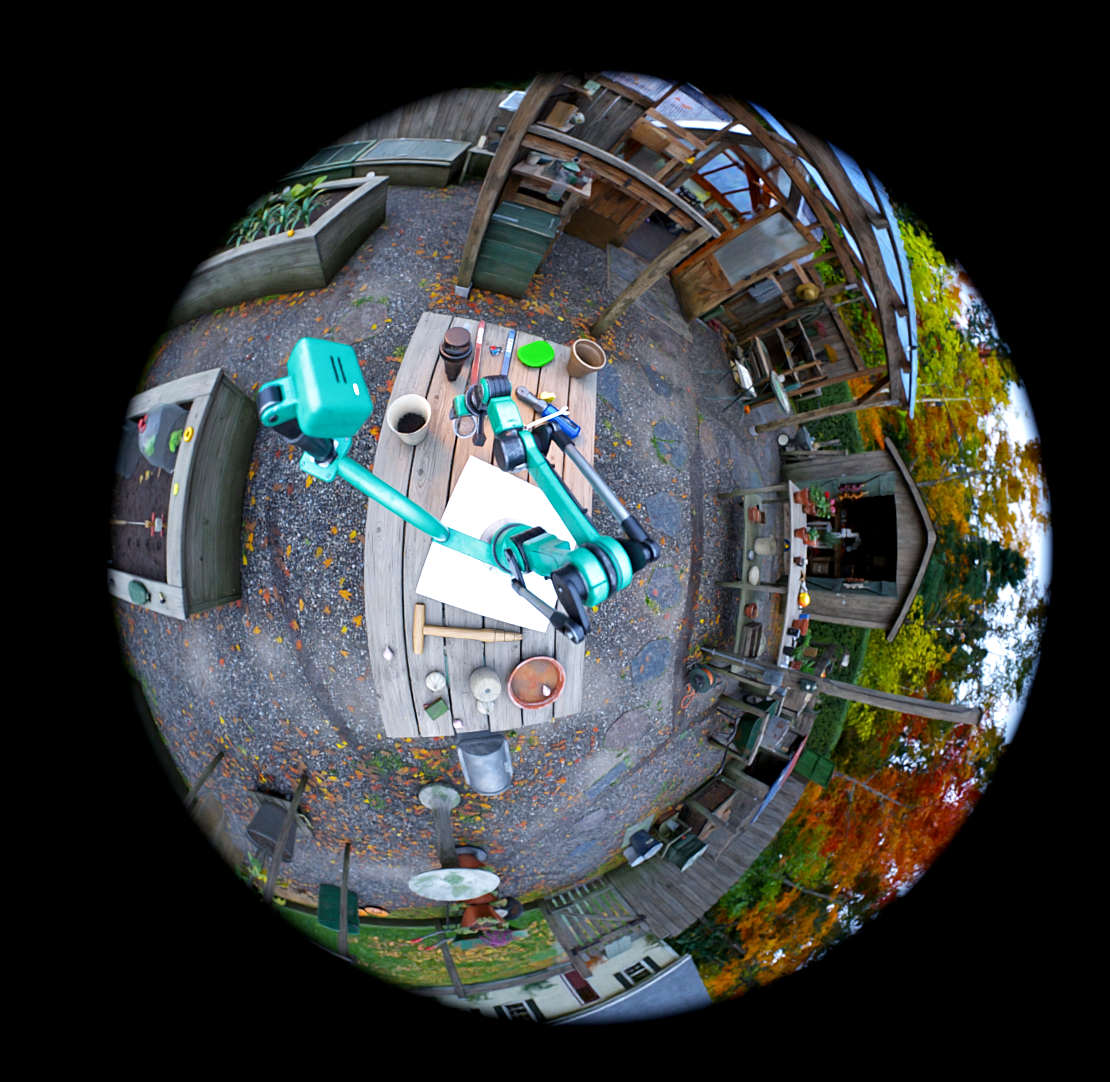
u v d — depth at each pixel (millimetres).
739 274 1521
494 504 609
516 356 626
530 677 657
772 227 875
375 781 945
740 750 2131
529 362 622
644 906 1254
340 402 130
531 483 663
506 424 309
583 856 1745
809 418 2161
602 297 1759
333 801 734
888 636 1749
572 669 727
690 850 1754
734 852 1854
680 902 1210
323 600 938
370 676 1045
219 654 476
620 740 1877
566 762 1635
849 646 3503
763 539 2203
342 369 131
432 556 540
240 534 639
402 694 496
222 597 479
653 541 253
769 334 2421
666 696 2133
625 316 1887
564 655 714
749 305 2239
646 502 1937
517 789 1435
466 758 898
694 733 2451
